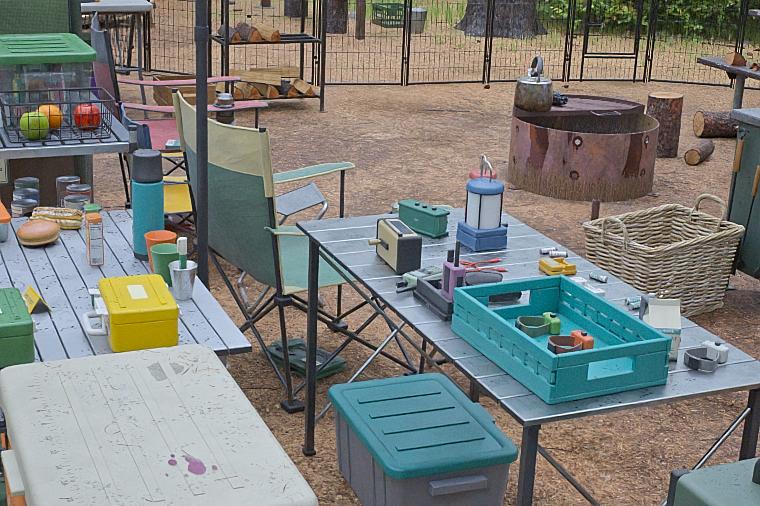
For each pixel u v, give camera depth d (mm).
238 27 8114
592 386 2355
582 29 12477
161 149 5275
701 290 4762
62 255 2968
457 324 2632
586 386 2348
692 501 2044
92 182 4071
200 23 3189
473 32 11716
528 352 2372
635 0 12622
